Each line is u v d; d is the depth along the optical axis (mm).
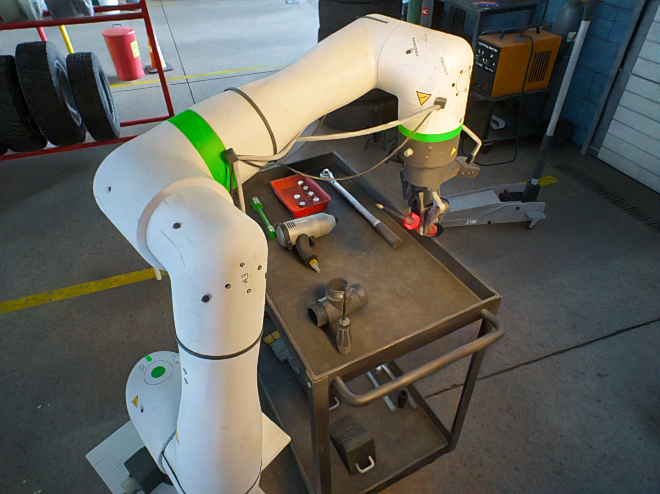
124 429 973
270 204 1507
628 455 1697
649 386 1914
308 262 1258
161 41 6025
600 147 3309
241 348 521
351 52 686
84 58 3244
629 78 2997
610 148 3237
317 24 6531
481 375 1967
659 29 2762
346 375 971
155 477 849
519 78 3182
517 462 1682
